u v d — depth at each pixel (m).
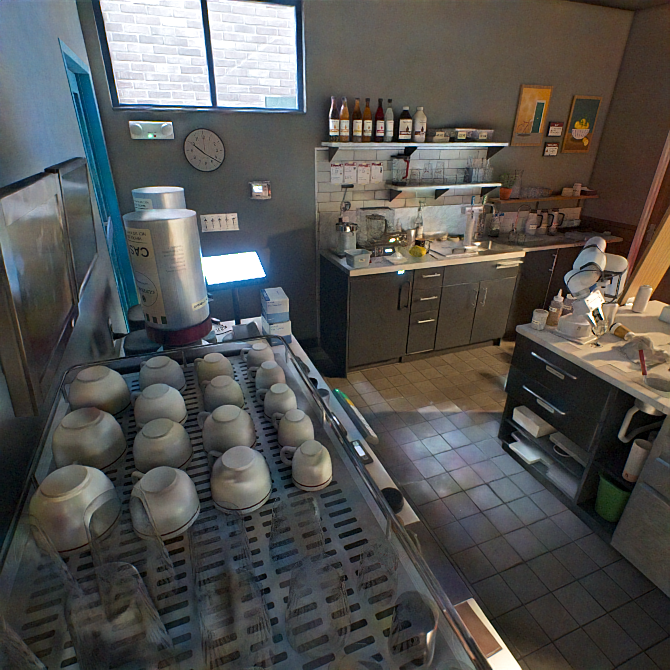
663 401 1.638
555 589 1.863
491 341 3.972
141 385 0.819
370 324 3.298
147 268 0.932
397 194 3.441
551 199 4.007
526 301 3.960
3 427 0.659
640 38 3.668
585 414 1.960
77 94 2.361
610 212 4.156
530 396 2.263
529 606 1.794
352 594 0.481
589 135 4.042
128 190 2.846
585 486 2.098
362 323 3.266
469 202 3.886
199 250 0.992
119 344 1.907
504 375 3.502
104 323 1.633
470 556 2.003
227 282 1.780
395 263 3.146
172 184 2.928
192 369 0.930
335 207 3.432
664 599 1.826
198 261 0.989
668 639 1.682
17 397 0.430
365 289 3.144
